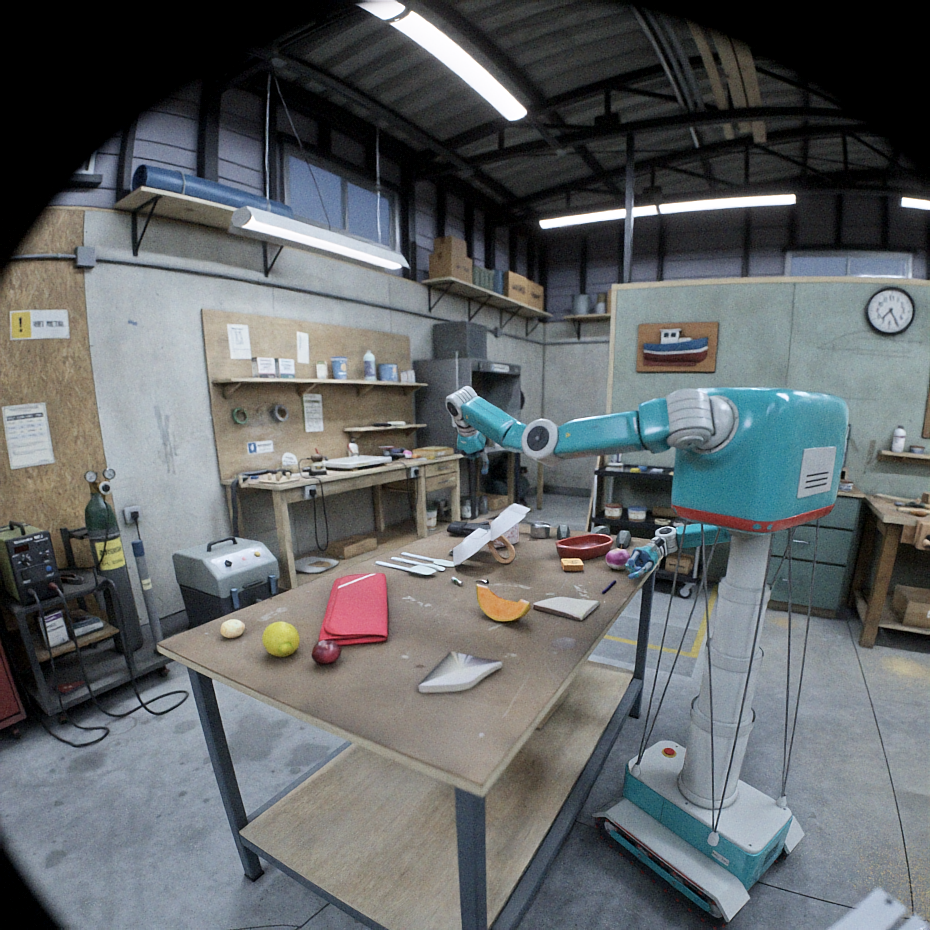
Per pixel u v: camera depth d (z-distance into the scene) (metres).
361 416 4.061
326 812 1.384
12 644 2.135
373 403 4.160
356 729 0.836
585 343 6.676
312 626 1.224
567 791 1.477
